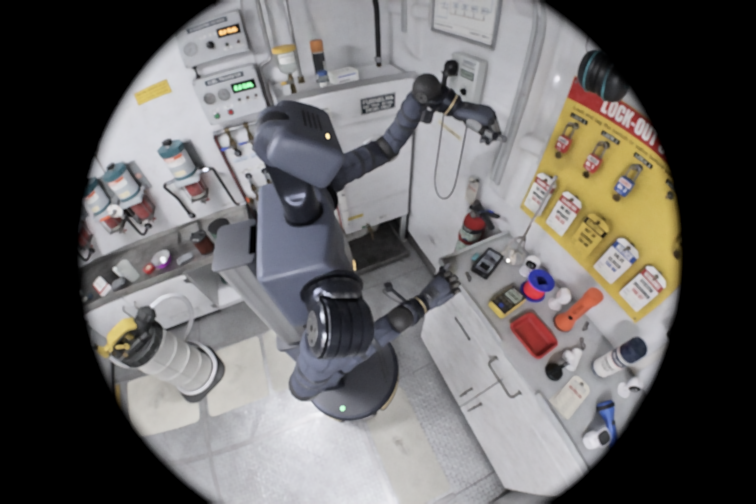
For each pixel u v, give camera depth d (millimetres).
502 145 896
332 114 1271
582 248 771
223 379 1619
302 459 1339
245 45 1105
